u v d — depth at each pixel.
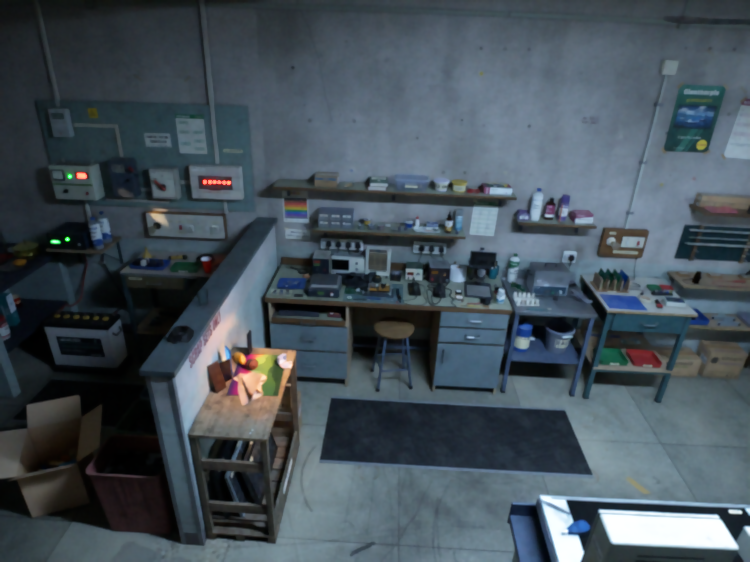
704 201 3.690
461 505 3.007
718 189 3.731
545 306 3.700
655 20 3.247
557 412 3.783
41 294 4.313
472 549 2.746
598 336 4.032
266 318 3.906
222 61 3.504
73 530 2.761
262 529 2.749
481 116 3.587
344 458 3.311
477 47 3.387
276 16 3.361
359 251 4.103
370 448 3.398
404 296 3.727
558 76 3.442
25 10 3.408
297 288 3.770
